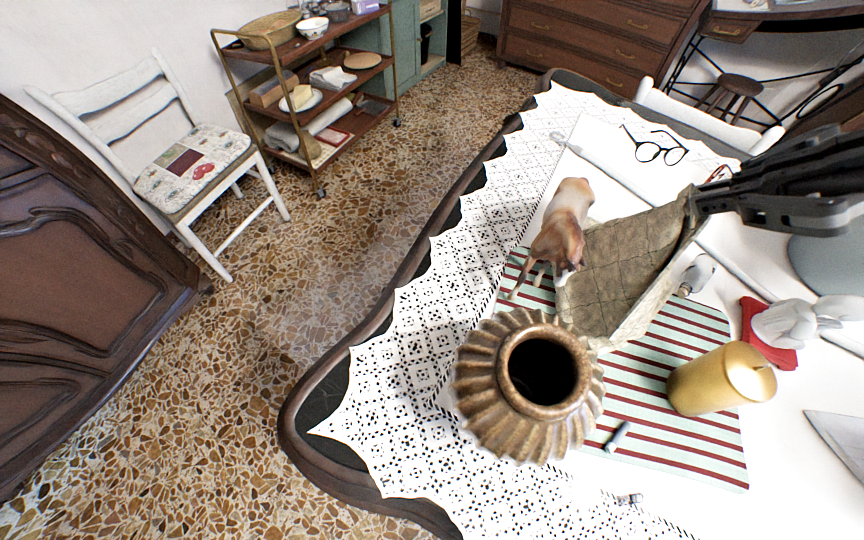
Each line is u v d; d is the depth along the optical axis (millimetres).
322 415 366
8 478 858
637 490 313
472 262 471
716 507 298
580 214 368
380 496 337
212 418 1072
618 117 680
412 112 1995
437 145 1820
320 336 1248
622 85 1901
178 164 1057
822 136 208
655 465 323
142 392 1102
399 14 1593
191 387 1126
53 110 801
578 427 243
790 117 1796
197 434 1037
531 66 2160
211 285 1324
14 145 594
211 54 1184
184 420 1060
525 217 515
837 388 365
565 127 648
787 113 1790
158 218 1339
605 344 391
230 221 1548
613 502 309
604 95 734
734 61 1744
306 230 1511
